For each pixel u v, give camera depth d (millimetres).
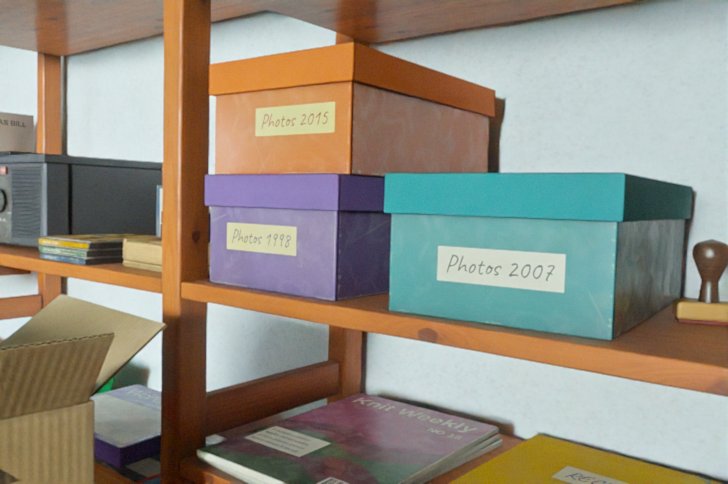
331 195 590
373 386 975
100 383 576
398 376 946
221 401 772
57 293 1495
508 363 839
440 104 707
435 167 706
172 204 709
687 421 710
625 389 750
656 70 719
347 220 604
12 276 1691
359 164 600
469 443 736
